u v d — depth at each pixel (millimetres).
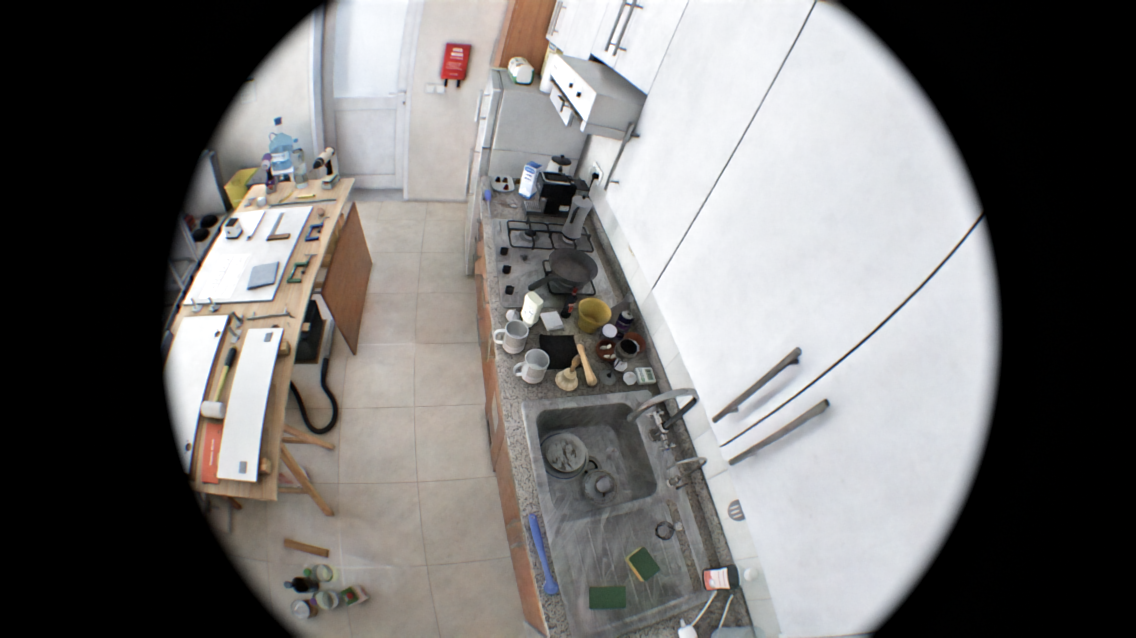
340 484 1501
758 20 431
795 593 410
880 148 306
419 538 1490
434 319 2322
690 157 676
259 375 921
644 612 835
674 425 1266
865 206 346
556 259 1567
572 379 1219
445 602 1330
